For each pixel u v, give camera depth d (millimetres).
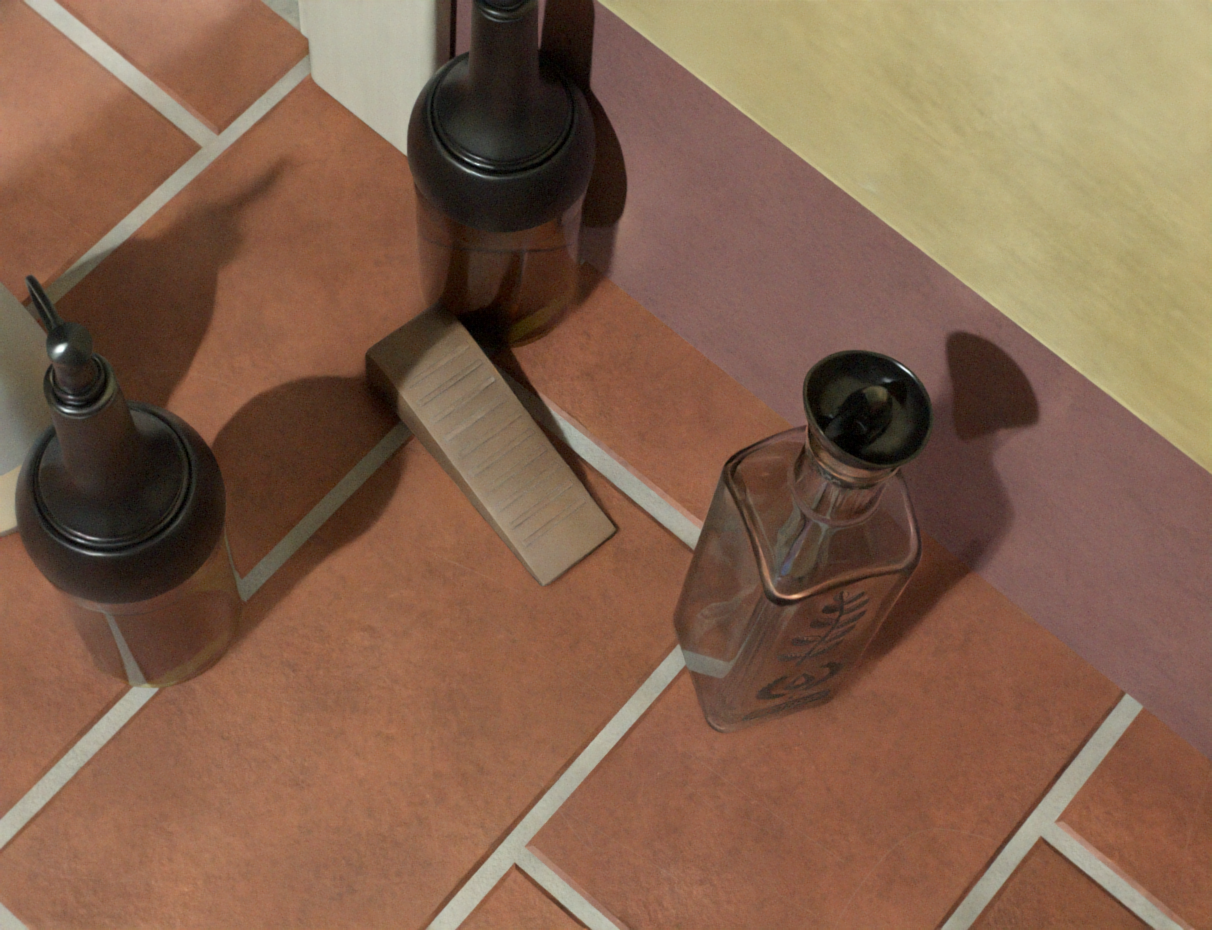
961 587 958
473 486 940
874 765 925
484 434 945
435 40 912
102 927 874
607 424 973
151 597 801
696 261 927
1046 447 839
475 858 896
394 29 921
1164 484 800
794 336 916
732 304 933
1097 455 818
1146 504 819
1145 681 926
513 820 904
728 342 963
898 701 936
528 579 943
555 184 856
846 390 704
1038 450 845
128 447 746
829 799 918
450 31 927
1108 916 909
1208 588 833
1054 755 933
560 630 935
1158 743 939
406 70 942
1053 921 907
